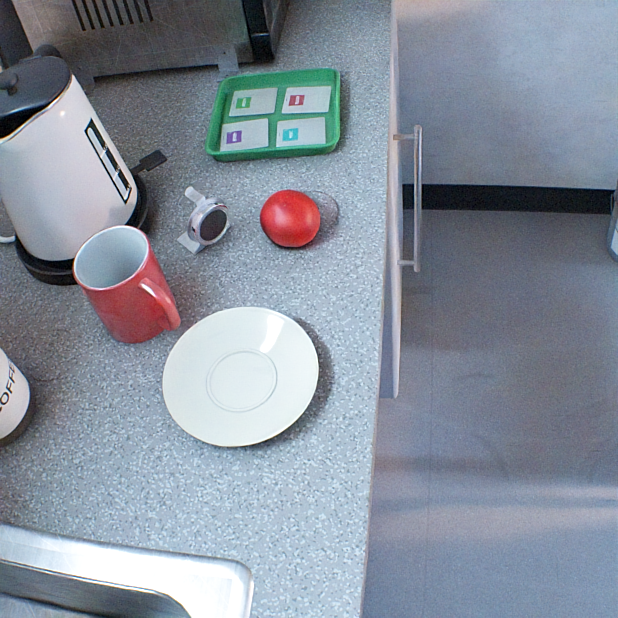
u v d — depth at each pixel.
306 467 0.575
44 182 0.636
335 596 0.504
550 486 1.422
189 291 0.708
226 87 0.904
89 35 0.908
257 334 0.651
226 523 0.552
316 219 0.705
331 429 0.594
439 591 1.319
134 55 0.936
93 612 0.661
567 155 1.720
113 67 0.956
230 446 0.596
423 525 1.414
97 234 0.644
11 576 0.592
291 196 0.695
